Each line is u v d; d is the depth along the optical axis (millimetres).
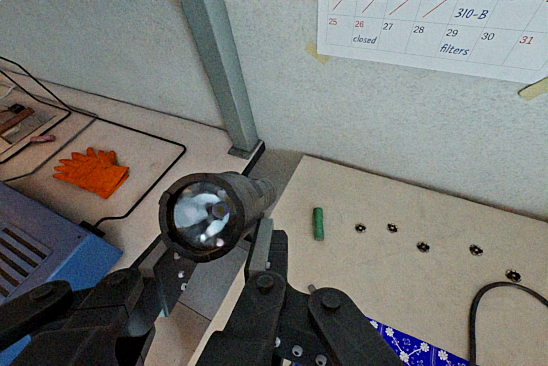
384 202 506
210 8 379
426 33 326
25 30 773
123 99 834
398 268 428
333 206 513
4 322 63
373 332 58
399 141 474
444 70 349
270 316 63
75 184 611
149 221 541
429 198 500
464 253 431
